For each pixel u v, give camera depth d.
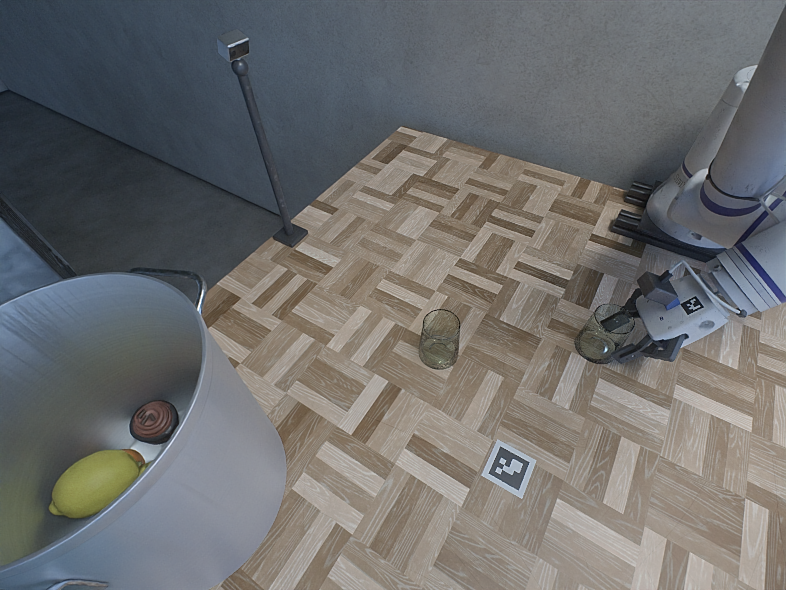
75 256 2.132
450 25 1.069
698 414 0.655
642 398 0.676
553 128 1.097
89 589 0.351
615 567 0.530
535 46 0.990
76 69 2.473
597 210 0.981
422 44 1.146
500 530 0.561
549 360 0.727
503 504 0.582
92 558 0.317
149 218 2.311
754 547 0.539
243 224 2.251
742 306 0.572
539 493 0.589
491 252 0.903
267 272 0.887
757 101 0.459
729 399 0.669
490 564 0.537
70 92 2.755
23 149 2.842
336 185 1.081
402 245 0.927
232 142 2.037
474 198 1.026
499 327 0.775
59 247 2.181
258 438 0.497
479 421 0.660
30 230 1.675
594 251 0.895
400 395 0.693
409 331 0.776
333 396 0.696
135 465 0.541
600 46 0.916
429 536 0.559
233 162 2.161
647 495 0.583
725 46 0.802
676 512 0.568
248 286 0.863
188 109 2.062
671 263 0.864
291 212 2.169
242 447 0.445
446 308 0.808
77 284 0.444
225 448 0.406
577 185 1.046
